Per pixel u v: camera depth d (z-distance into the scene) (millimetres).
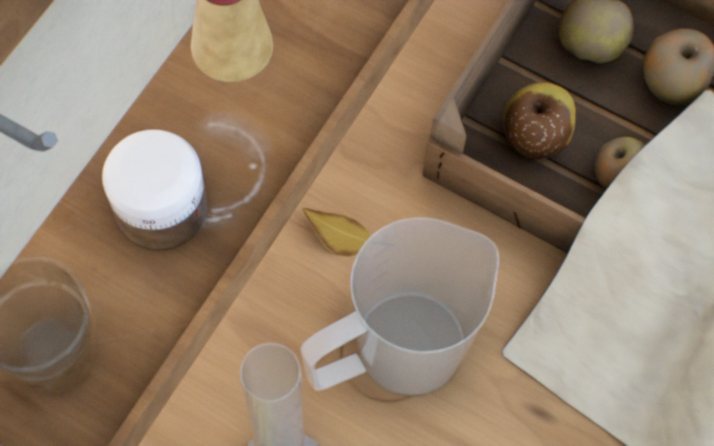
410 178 1181
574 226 1102
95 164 848
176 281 815
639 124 1206
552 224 1121
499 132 1199
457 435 1081
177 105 868
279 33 894
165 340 798
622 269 1077
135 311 806
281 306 1126
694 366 1039
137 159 781
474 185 1141
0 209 1062
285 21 898
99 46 1084
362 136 1199
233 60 788
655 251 1066
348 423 1084
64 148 1116
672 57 1164
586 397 1086
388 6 906
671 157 1135
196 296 811
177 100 870
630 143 1140
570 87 1220
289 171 849
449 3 1263
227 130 861
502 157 1187
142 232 797
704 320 1061
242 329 1116
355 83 859
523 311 1129
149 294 811
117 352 794
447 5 1262
